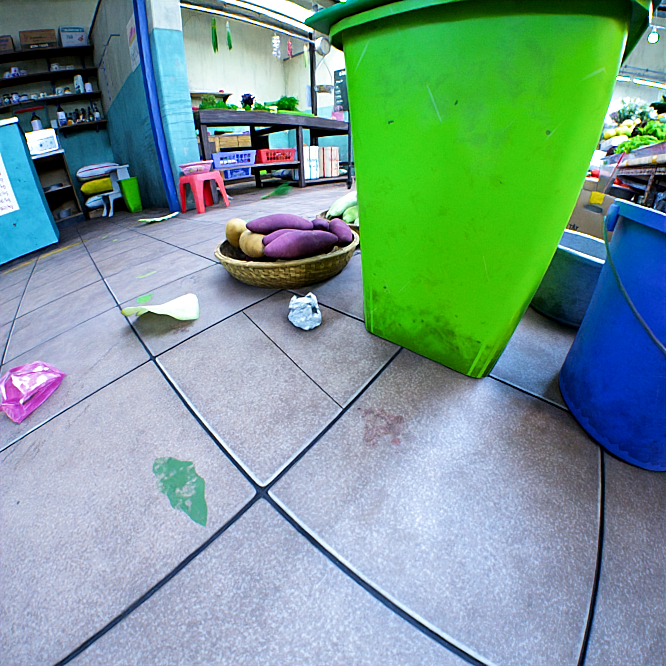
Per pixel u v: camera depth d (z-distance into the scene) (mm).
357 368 358
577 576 134
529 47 121
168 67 1177
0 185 890
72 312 527
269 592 154
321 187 2465
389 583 158
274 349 396
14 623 91
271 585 158
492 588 144
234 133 3535
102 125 2417
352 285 568
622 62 126
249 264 493
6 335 452
